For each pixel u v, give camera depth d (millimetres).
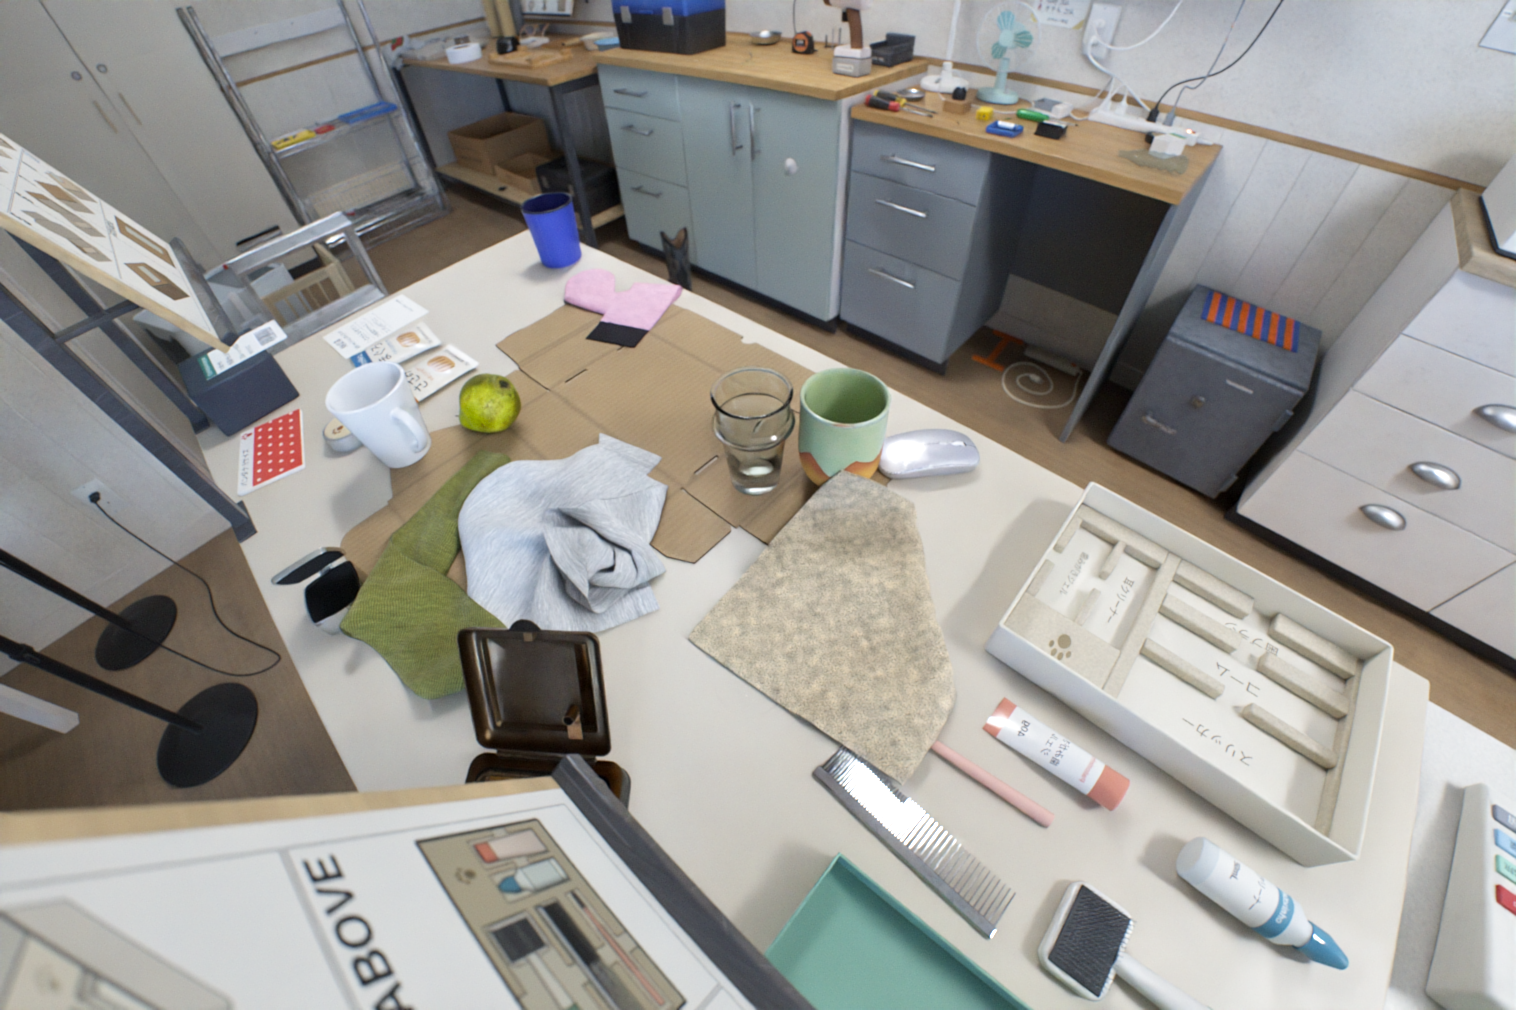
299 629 502
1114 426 1743
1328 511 1228
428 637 487
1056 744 395
